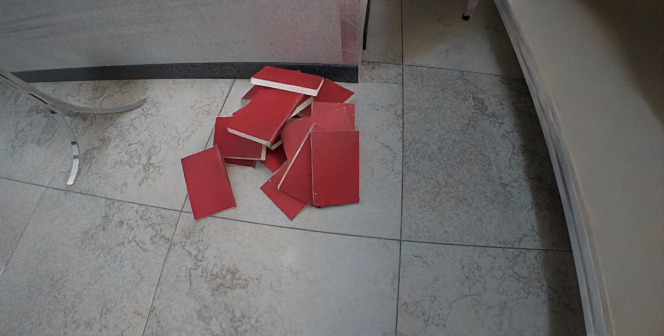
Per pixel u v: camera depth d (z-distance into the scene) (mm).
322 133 488
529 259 480
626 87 403
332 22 528
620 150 341
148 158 619
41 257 497
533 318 429
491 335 421
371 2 907
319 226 529
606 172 324
